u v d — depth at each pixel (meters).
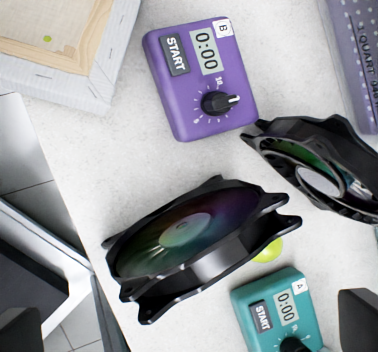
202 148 0.342
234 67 0.311
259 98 0.353
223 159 0.349
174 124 0.307
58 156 0.305
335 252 0.400
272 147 0.352
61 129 0.303
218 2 0.331
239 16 0.339
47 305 0.949
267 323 0.344
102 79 0.248
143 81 0.319
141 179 0.328
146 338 0.345
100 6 0.264
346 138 0.258
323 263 0.397
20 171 1.128
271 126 0.308
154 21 0.316
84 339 1.243
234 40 0.309
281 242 0.340
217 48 0.305
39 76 0.233
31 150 1.131
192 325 0.358
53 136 0.302
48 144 0.302
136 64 0.316
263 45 0.349
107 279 0.328
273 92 0.357
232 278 0.366
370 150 0.252
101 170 0.317
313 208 0.385
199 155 0.342
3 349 0.085
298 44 0.360
